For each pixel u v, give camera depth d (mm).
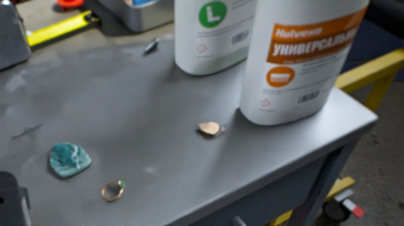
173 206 317
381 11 794
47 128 378
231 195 328
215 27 372
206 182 330
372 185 1395
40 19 502
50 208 320
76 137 369
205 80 413
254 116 362
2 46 415
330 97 389
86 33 478
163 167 342
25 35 428
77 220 312
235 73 419
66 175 335
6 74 433
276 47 299
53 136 371
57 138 369
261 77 327
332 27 291
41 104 400
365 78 746
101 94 406
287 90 332
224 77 415
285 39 292
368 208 1336
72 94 408
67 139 368
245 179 331
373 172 1431
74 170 337
